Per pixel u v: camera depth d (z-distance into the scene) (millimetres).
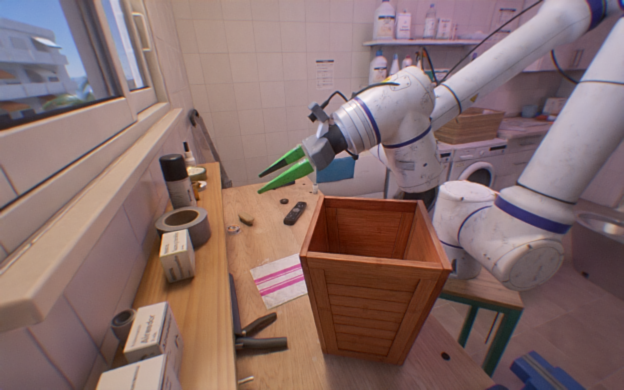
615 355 1453
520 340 1547
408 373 565
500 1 2432
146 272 451
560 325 1628
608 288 1843
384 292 466
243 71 1977
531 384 428
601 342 1523
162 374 220
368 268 435
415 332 507
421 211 568
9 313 168
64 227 247
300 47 2037
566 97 3097
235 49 1902
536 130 2462
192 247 485
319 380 557
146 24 878
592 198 3031
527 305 1769
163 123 750
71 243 224
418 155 500
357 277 457
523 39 572
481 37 2261
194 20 1756
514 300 785
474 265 861
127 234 419
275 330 668
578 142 541
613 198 2852
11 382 186
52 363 226
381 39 2007
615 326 1611
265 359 601
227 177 2113
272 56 1999
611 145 526
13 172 229
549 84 3079
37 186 259
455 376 557
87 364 269
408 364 582
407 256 640
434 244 463
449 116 619
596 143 527
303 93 2191
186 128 1335
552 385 425
